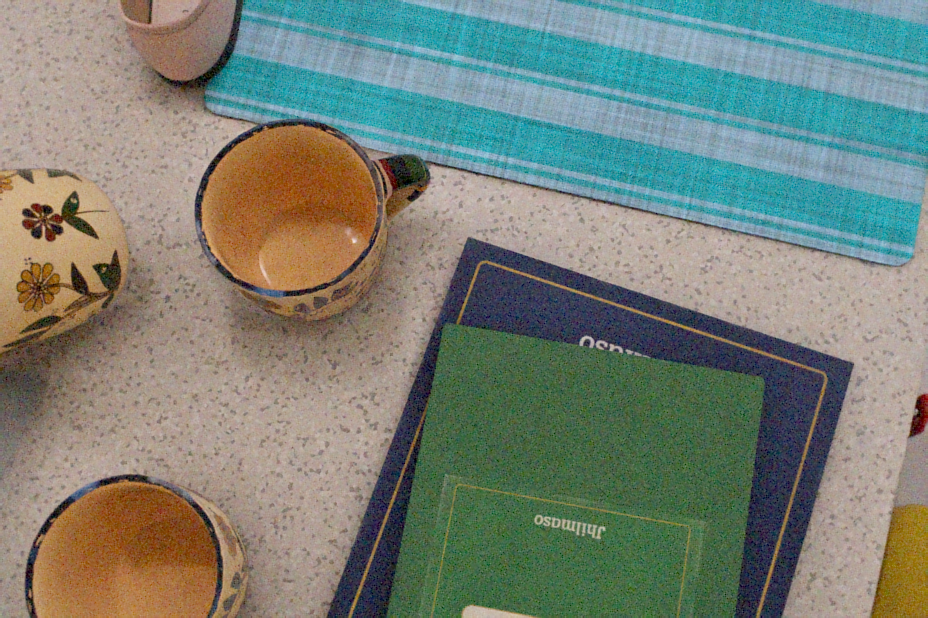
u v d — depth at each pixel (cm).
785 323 60.7
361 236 61.8
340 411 60.2
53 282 54.1
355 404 60.3
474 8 65.2
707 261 61.6
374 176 54.8
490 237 62.3
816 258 61.5
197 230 54.1
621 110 63.5
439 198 62.9
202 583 57.7
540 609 54.9
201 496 54.1
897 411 59.4
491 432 57.0
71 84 65.1
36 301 53.7
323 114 64.0
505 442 56.9
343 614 56.7
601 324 59.8
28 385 61.0
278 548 58.6
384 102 64.0
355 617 56.6
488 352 58.0
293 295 53.4
